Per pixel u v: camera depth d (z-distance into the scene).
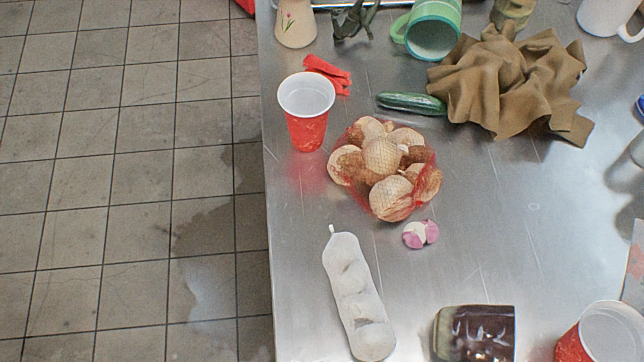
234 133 1.826
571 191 0.771
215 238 1.630
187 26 2.083
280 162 0.800
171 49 2.023
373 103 0.854
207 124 1.846
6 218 1.669
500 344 0.584
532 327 0.674
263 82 0.878
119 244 1.623
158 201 1.696
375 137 0.763
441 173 0.788
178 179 1.736
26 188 1.723
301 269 0.715
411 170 0.736
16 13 2.128
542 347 0.661
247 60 1.992
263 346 1.467
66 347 1.469
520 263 0.717
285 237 0.738
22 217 1.671
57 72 1.970
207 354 1.457
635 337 0.581
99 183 1.731
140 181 1.733
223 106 1.884
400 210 0.700
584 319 0.611
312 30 0.892
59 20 2.106
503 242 0.732
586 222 0.746
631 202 0.762
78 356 1.457
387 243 0.733
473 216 0.752
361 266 0.661
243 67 1.975
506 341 0.582
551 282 0.703
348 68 0.891
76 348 1.467
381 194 0.704
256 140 1.811
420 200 0.721
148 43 2.039
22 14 2.125
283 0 0.838
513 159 0.799
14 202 1.698
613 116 0.838
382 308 0.645
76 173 1.750
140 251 1.611
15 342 1.476
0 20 2.109
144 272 1.577
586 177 0.783
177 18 2.106
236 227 1.648
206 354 1.457
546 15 0.951
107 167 1.761
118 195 1.708
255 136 1.819
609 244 0.730
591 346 0.654
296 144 0.796
